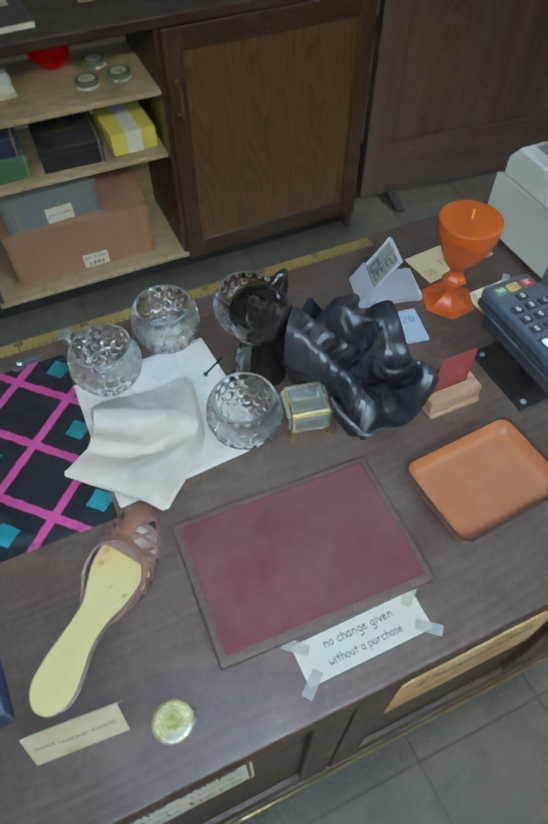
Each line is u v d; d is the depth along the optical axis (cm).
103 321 95.6
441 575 71.5
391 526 73.7
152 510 74.6
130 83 186.4
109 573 71.0
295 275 102.0
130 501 77.1
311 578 69.9
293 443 82.3
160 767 59.9
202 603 68.7
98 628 65.9
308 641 67.0
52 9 169.2
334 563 70.9
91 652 63.8
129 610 69.0
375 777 139.2
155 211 246.5
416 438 82.8
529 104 258.2
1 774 59.6
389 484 78.6
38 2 171.9
